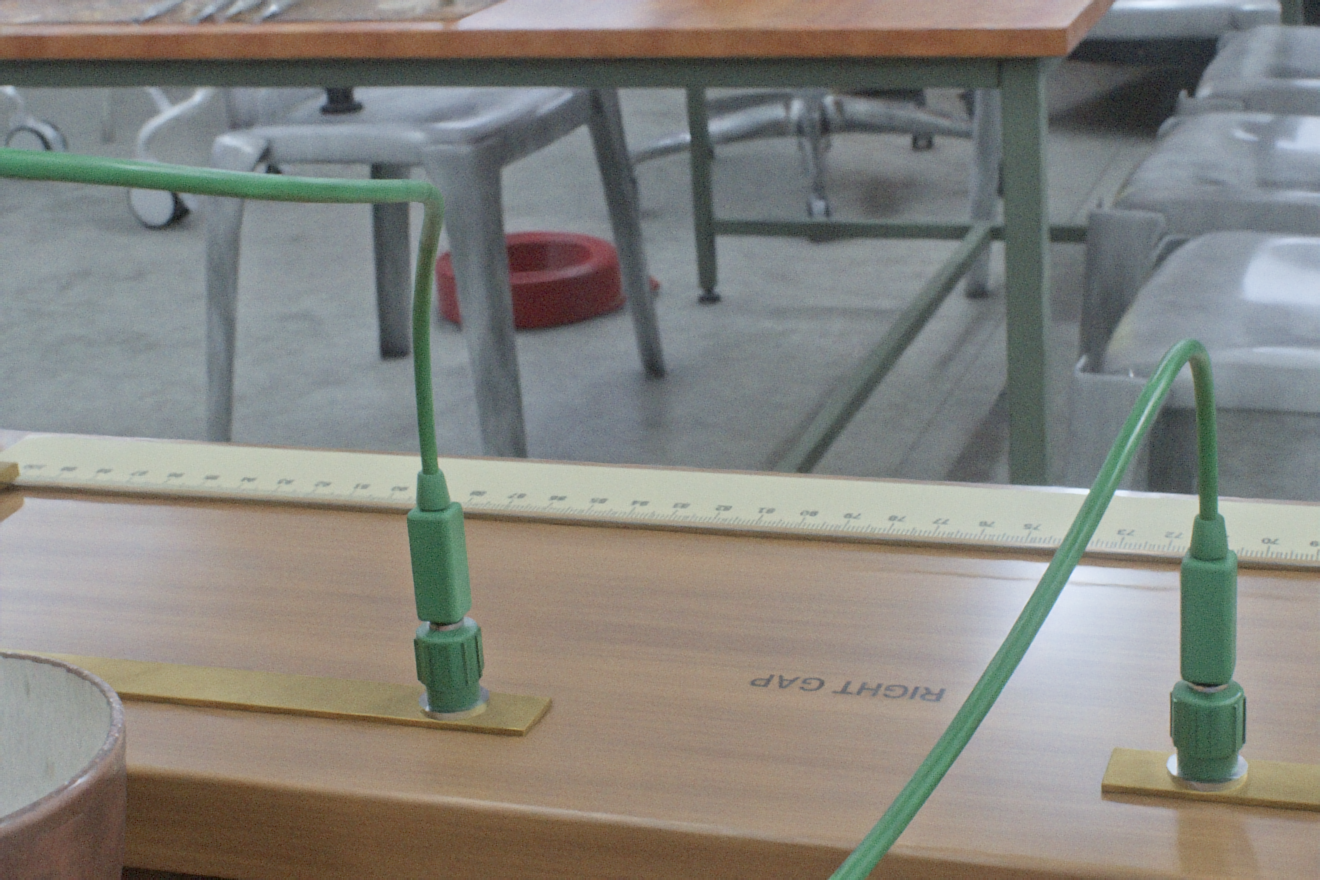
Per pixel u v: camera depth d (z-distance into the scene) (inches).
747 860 16.14
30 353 144.21
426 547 17.48
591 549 21.00
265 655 19.30
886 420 122.85
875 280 147.35
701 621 19.38
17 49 68.27
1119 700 17.56
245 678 18.75
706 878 16.29
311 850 17.28
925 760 11.72
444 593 17.56
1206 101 111.83
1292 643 18.29
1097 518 12.47
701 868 16.27
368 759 17.44
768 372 131.55
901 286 145.75
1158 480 93.76
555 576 20.47
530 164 183.66
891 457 117.66
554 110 120.48
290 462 23.37
